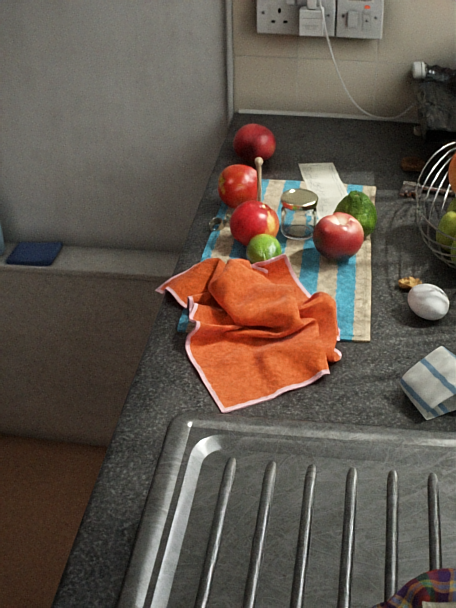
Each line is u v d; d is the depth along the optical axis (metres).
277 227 1.148
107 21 1.550
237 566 0.728
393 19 1.460
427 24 1.455
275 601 0.695
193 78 1.598
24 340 1.936
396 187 1.334
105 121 1.679
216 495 0.802
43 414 2.075
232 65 1.558
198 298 1.034
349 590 0.698
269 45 1.527
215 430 0.867
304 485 0.810
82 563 0.722
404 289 1.086
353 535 0.751
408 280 1.079
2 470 2.035
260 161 1.163
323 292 0.994
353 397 0.909
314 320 0.981
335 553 0.738
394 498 0.786
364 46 1.500
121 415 0.893
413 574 0.714
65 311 1.865
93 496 0.793
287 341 0.963
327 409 0.894
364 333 1.000
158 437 0.862
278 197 1.298
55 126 1.701
